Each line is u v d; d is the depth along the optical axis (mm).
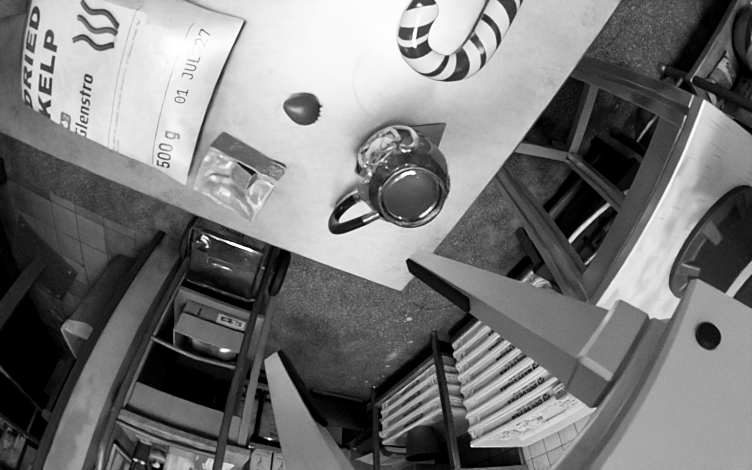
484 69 214
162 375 1418
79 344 1034
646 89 259
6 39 120
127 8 129
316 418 81
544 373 1031
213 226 841
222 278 928
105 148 228
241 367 823
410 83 222
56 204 1054
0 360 1122
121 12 129
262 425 1740
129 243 1242
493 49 187
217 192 246
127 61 154
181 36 156
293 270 1389
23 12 110
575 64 205
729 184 235
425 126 240
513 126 244
